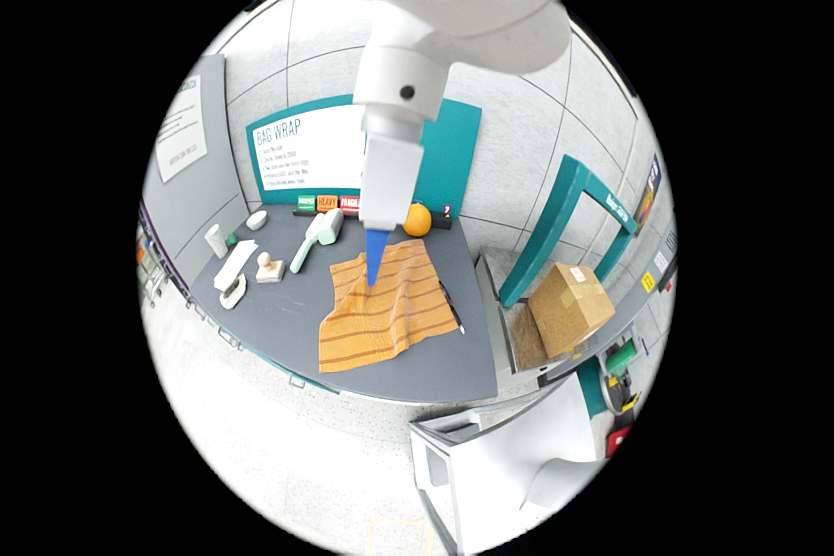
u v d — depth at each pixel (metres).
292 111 0.411
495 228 0.727
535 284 0.615
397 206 0.146
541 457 0.119
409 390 0.245
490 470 0.135
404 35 0.063
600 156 0.348
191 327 0.628
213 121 0.265
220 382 0.522
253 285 0.340
